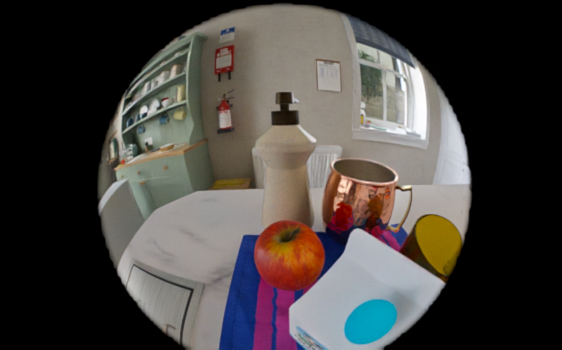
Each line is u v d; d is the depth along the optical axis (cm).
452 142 101.6
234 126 135.0
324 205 18.1
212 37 84.8
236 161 151.3
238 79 113.7
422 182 161.7
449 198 25.2
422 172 154.7
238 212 26.1
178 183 111.6
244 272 15.7
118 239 66.2
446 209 21.7
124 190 88.8
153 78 91.1
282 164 16.1
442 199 25.4
